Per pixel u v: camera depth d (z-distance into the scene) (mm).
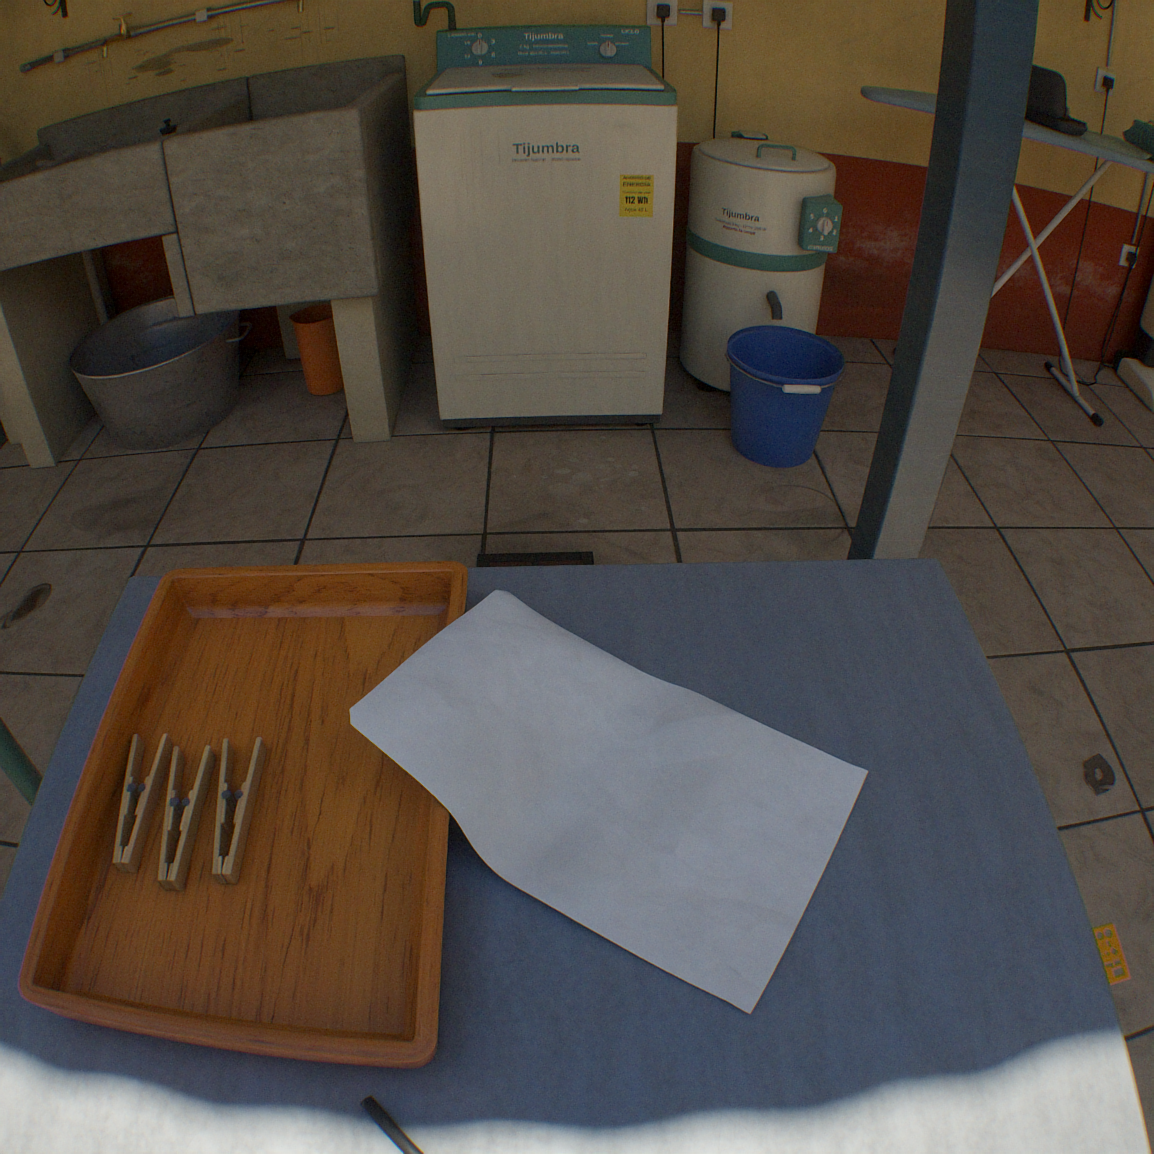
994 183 461
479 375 1943
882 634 432
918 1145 232
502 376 1947
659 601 455
